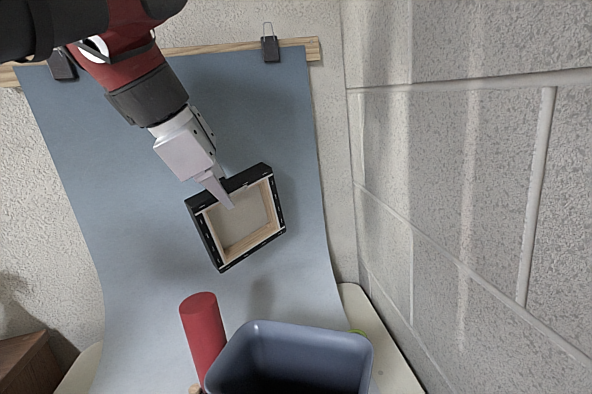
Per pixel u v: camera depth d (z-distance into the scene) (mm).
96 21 222
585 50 200
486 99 285
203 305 434
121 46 333
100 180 601
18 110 564
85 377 602
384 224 589
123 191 615
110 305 656
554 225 240
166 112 395
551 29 218
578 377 245
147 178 618
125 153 597
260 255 716
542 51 227
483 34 276
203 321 426
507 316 307
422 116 395
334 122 698
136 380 576
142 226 643
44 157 594
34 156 590
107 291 657
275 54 595
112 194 612
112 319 649
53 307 681
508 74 258
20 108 564
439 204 391
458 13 302
